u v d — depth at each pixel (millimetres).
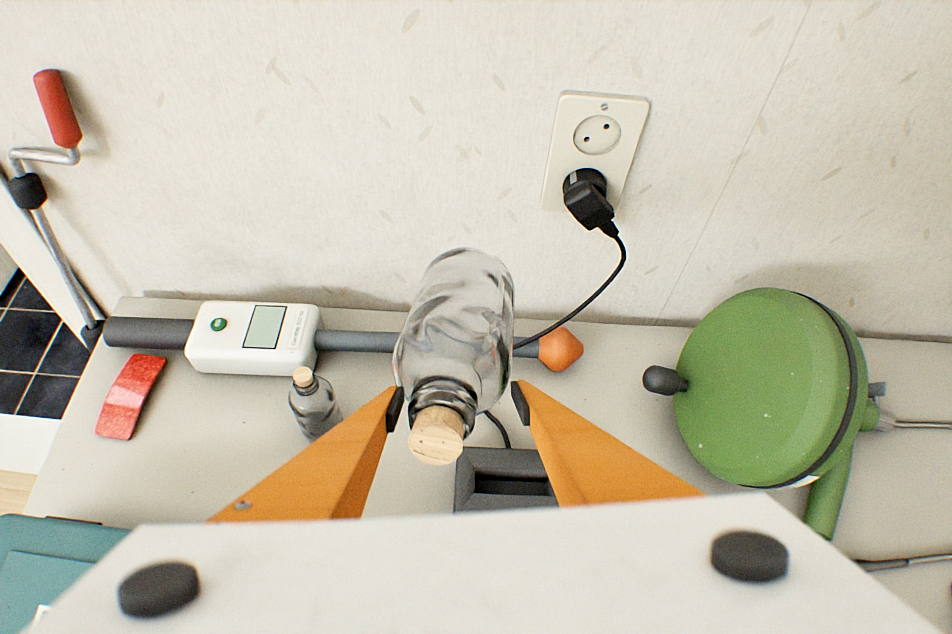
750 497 55
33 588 357
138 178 502
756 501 54
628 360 606
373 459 124
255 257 590
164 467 499
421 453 154
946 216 515
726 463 461
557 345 556
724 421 469
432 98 436
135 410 519
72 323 677
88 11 371
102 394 537
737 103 431
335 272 607
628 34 390
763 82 415
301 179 504
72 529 388
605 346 615
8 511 1116
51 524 388
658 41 393
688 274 598
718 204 517
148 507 476
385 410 147
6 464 1174
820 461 417
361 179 503
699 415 498
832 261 575
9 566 363
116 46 395
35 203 489
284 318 557
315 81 424
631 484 90
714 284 611
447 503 500
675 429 559
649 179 496
